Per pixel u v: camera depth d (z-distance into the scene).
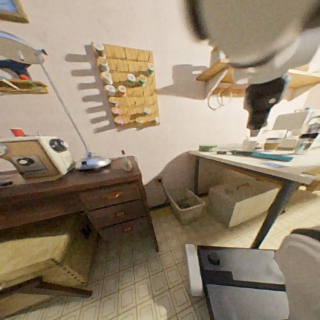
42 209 0.343
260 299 0.363
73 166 0.526
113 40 0.483
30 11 0.388
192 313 0.422
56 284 0.408
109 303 0.462
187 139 0.816
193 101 0.711
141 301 0.461
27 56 0.322
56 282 0.404
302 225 0.754
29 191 0.292
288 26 0.082
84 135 0.596
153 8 0.481
